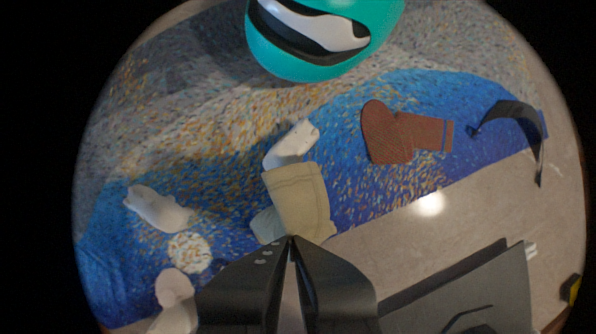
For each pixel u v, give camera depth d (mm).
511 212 472
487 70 417
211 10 336
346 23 226
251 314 64
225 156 378
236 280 73
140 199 320
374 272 447
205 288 66
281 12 213
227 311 63
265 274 80
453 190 444
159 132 356
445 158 431
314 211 140
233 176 384
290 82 374
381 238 438
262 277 77
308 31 226
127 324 394
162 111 352
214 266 402
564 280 538
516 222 478
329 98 387
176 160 367
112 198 356
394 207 431
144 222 373
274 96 374
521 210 476
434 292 431
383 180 421
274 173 127
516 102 416
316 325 73
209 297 64
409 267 455
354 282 75
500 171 454
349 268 86
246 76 363
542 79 439
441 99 413
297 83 376
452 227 456
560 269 527
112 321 388
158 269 389
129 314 392
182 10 327
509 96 432
